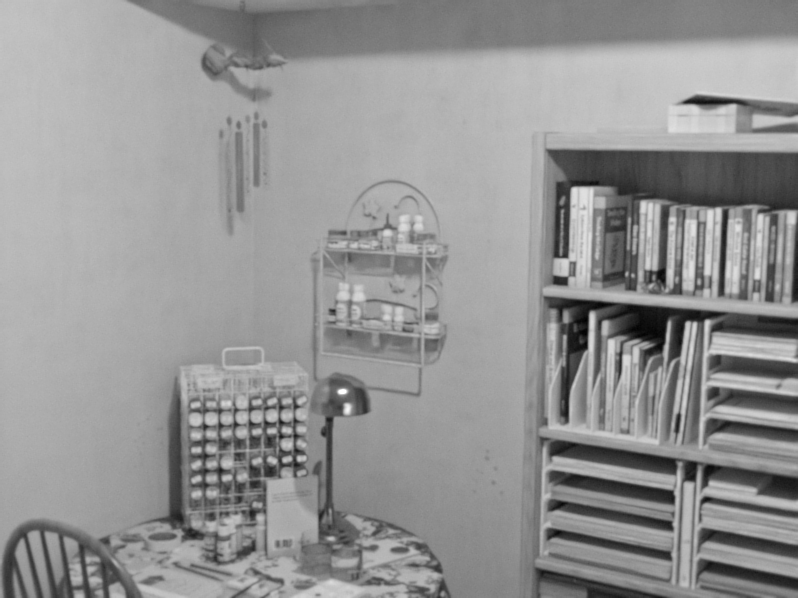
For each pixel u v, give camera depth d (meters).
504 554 3.152
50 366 2.880
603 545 2.723
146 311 3.150
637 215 2.566
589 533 2.690
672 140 2.441
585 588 2.705
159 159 3.145
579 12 2.873
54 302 2.875
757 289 2.436
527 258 3.022
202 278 3.331
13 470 2.808
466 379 3.160
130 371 3.117
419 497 3.284
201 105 3.268
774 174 2.634
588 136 2.542
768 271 2.421
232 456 3.103
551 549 2.746
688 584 2.570
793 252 2.394
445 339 3.182
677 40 2.748
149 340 3.169
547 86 2.941
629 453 2.770
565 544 2.726
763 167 2.646
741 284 2.452
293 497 2.950
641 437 2.605
